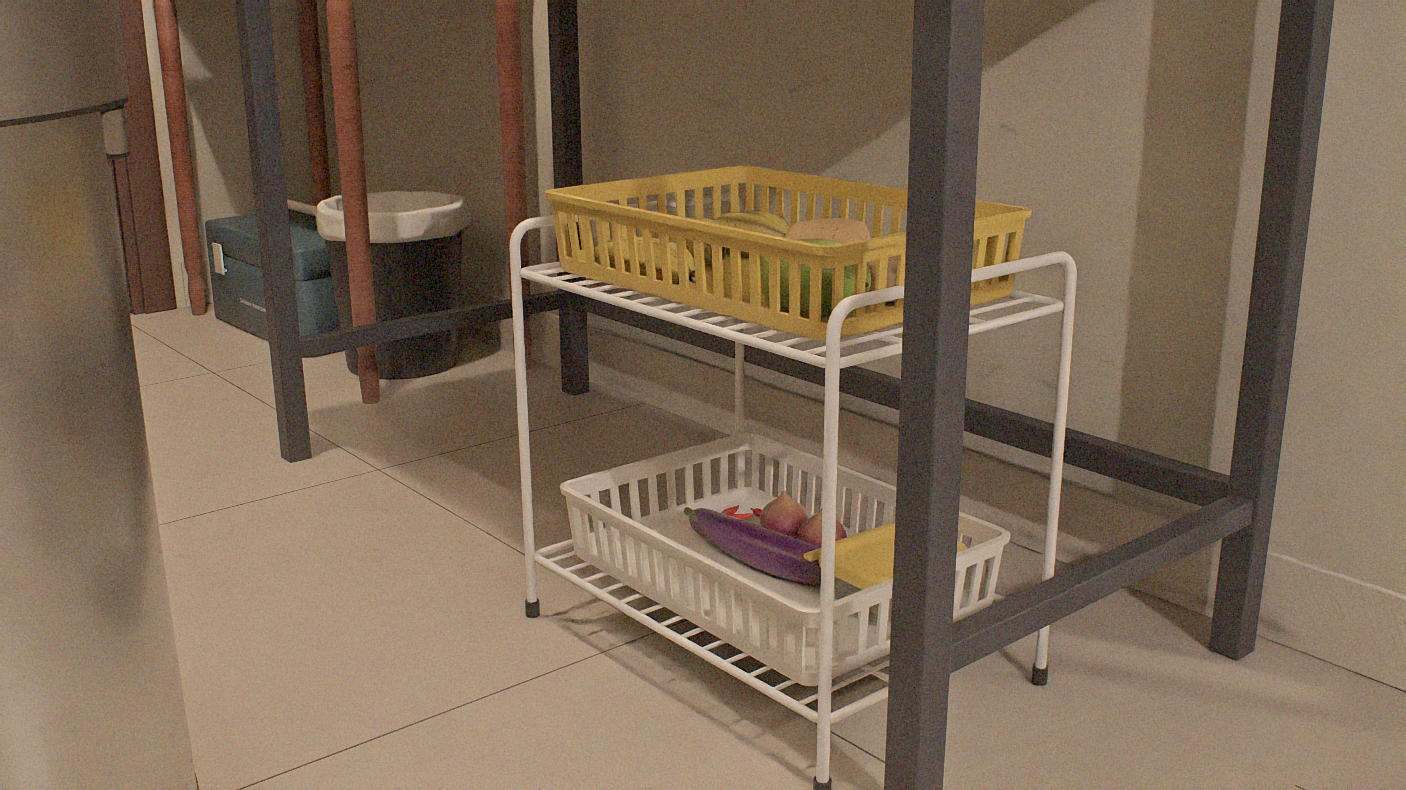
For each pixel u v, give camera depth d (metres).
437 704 1.210
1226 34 1.232
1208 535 1.183
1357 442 1.211
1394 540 1.202
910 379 0.899
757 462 1.463
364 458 1.826
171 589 1.438
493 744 1.147
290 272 1.747
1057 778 1.091
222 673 1.264
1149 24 1.290
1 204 0.772
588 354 2.146
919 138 0.851
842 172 1.648
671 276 1.128
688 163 1.872
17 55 0.750
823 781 1.059
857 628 1.108
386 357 2.164
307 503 1.672
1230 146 1.251
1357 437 1.211
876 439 1.682
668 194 1.921
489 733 1.164
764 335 1.039
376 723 1.179
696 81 1.825
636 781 1.093
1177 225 1.311
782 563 1.263
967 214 0.863
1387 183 1.145
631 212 1.134
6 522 0.803
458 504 1.667
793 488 1.422
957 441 0.910
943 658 0.958
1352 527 1.231
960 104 0.835
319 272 2.278
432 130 2.411
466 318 1.938
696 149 1.853
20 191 0.784
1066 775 1.095
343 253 2.117
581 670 1.269
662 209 1.322
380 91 2.536
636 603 1.403
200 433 1.929
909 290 0.884
